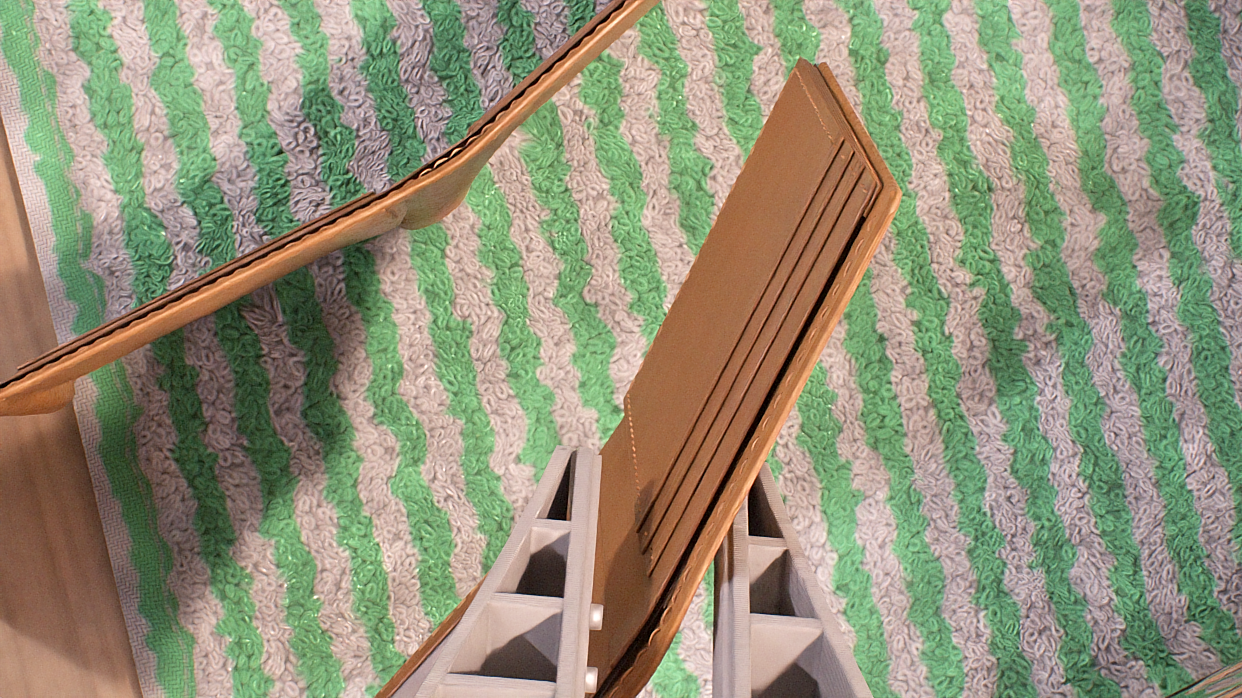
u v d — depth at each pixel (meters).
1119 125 0.473
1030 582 0.473
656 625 0.305
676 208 0.468
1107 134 0.473
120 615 0.467
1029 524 0.473
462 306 0.466
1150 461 0.474
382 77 0.465
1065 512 0.473
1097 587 0.474
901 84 0.471
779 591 0.306
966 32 0.471
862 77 0.470
